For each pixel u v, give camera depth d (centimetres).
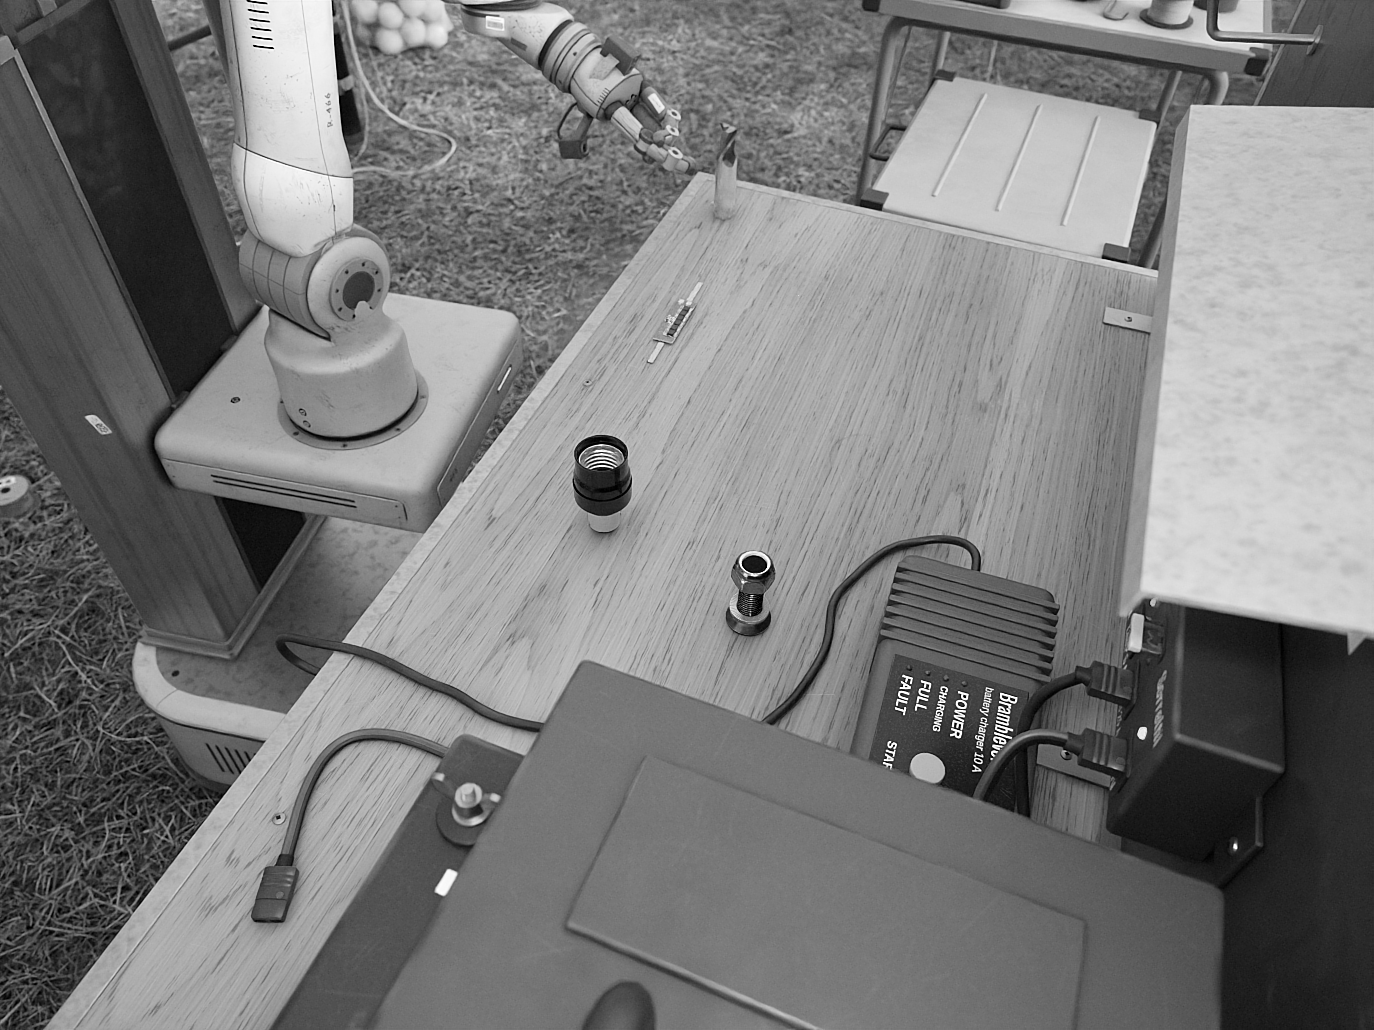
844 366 84.6
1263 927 35.9
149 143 94.0
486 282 213.9
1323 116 44.7
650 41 302.2
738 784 32.6
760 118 272.3
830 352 85.8
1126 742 44.1
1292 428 31.1
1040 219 118.0
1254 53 134.1
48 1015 117.6
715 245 96.4
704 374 83.3
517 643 64.5
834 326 88.3
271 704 117.6
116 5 87.4
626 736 33.6
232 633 121.7
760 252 95.8
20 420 182.2
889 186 122.1
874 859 30.7
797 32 310.0
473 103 272.1
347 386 95.8
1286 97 71.3
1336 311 34.9
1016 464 77.2
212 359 108.6
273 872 53.2
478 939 29.1
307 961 51.1
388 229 230.3
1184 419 31.9
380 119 262.7
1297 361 33.3
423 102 272.4
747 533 71.5
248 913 52.6
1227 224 39.6
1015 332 88.5
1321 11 69.0
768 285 92.2
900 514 73.3
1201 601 26.9
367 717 60.6
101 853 130.5
